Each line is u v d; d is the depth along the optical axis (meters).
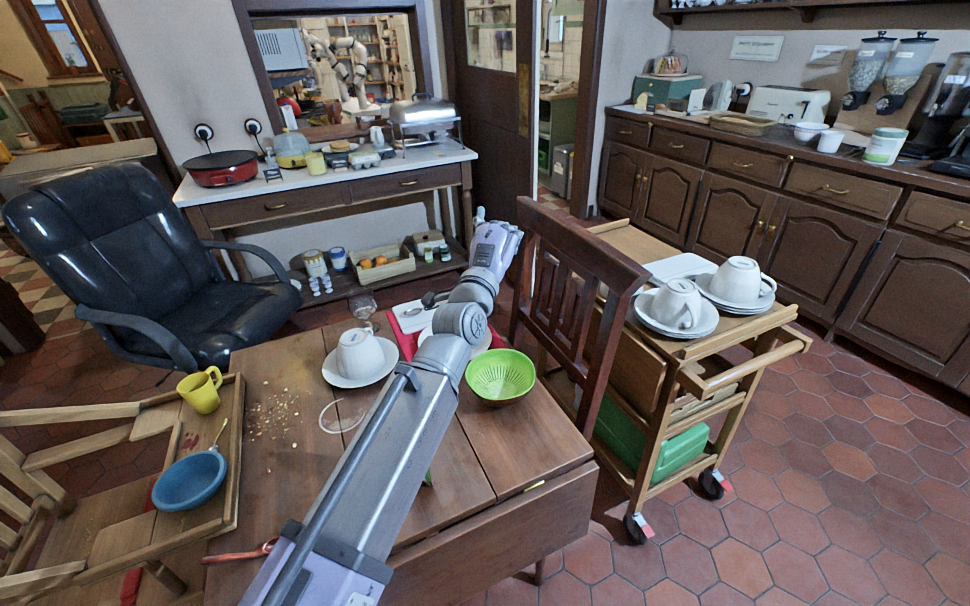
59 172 2.329
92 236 1.466
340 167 2.112
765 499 1.487
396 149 2.452
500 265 0.658
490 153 2.547
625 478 1.331
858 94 2.022
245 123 2.247
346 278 2.613
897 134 1.683
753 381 1.185
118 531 0.708
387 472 0.440
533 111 1.974
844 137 2.061
